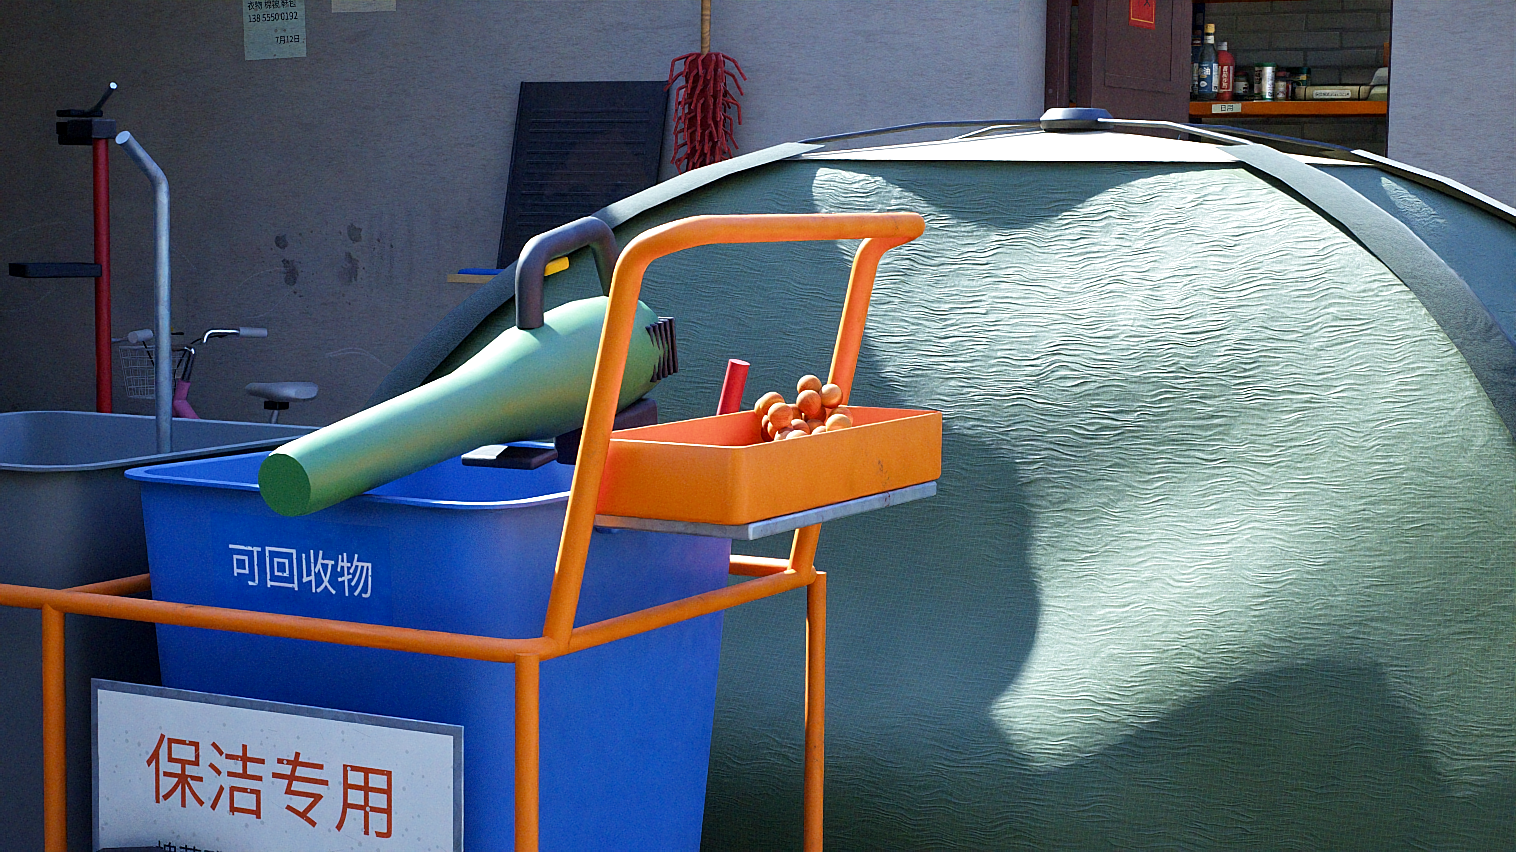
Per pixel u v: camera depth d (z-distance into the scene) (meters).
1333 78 8.981
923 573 3.288
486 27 6.746
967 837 3.087
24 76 7.505
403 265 6.930
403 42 6.873
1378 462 3.001
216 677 2.578
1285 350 3.127
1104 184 3.384
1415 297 3.042
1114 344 3.262
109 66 7.353
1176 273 3.262
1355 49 8.939
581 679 2.543
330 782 2.424
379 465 2.425
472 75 6.778
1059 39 6.180
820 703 2.831
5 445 3.205
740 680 3.294
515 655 2.322
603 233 2.794
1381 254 3.072
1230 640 3.026
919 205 3.496
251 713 2.462
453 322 3.593
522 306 2.686
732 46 6.410
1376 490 2.993
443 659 2.430
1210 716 3.017
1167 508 3.153
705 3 6.322
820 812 2.844
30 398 7.593
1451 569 2.917
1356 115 8.935
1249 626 3.020
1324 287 3.127
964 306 3.398
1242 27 9.116
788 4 6.328
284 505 2.364
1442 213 3.643
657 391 3.489
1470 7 5.562
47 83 7.466
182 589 2.584
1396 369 3.026
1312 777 2.952
